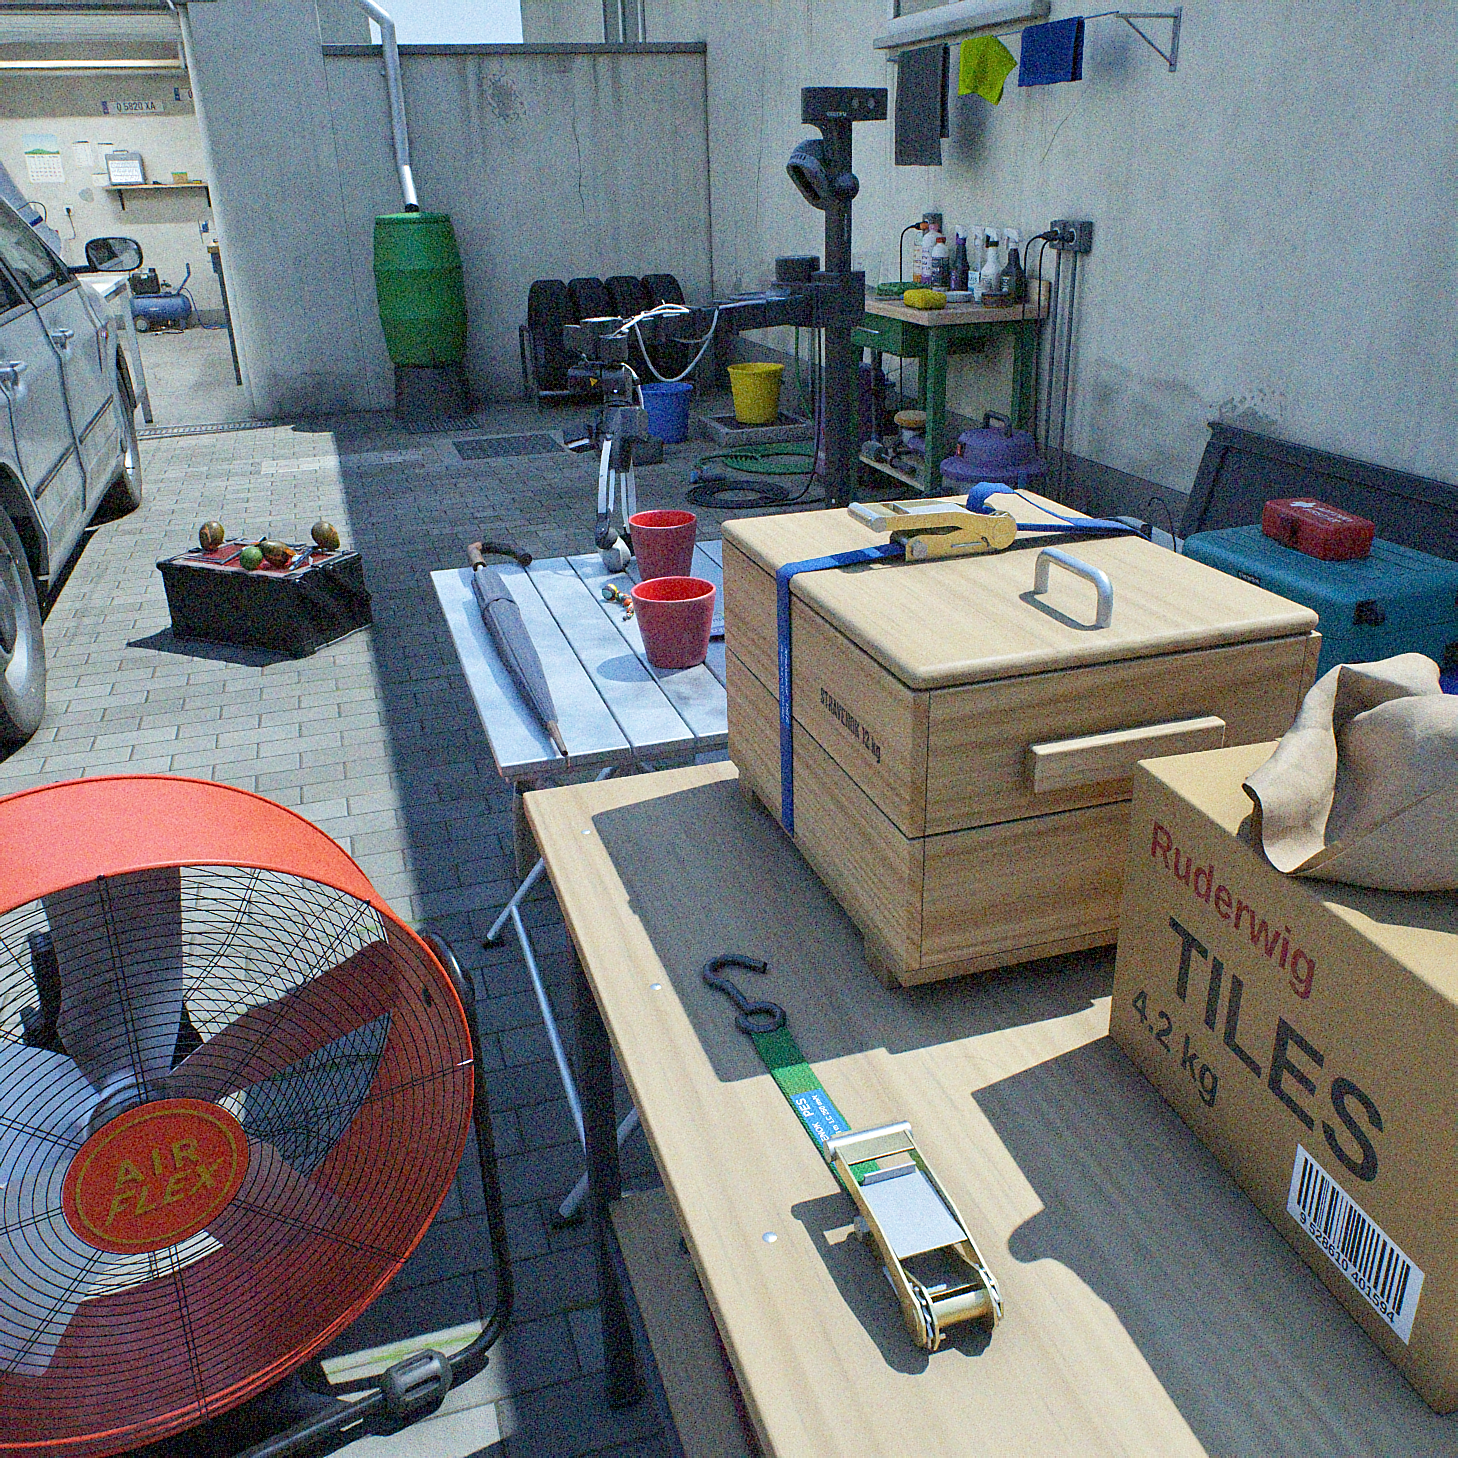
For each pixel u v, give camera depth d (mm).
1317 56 3178
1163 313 3893
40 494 3614
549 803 1204
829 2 5864
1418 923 613
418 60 7214
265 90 7051
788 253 6804
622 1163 1854
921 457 5149
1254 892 685
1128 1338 643
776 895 1042
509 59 7345
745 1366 635
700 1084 830
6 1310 1319
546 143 7562
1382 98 3010
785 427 6573
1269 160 3383
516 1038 2128
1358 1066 621
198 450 6844
